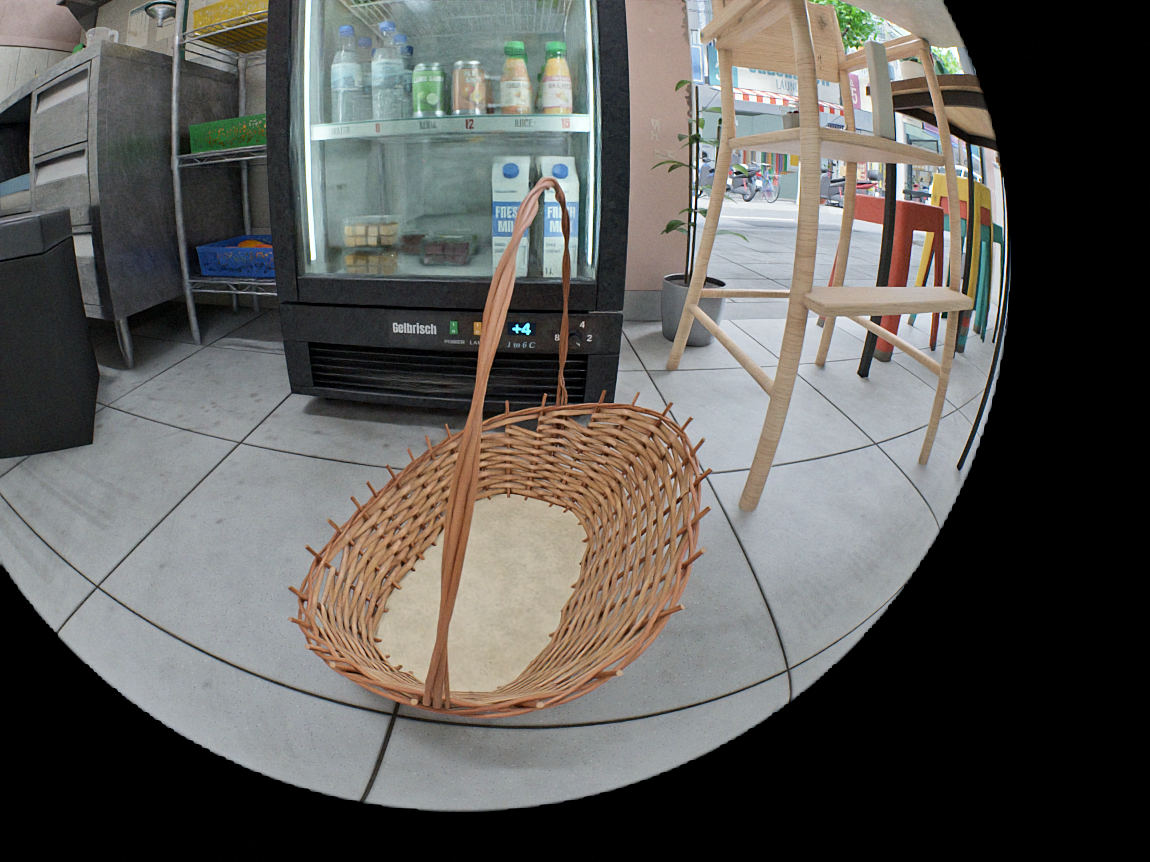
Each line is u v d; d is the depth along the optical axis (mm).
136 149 918
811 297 437
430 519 499
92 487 490
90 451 580
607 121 617
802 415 688
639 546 339
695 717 191
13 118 1037
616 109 612
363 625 334
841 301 408
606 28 588
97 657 174
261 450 676
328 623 292
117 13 1362
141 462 588
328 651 233
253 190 1424
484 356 204
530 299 689
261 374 974
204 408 796
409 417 808
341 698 262
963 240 869
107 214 839
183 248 1078
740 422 708
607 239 653
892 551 270
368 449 701
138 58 870
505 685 274
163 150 1020
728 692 209
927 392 609
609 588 331
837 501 435
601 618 292
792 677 175
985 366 526
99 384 835
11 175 1122
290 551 460
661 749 159
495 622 363
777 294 850
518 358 747
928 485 339
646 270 1295
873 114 443
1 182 1068
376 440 728
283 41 658
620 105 610
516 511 541
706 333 1067
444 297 708
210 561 417
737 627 297
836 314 404
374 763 181
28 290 511
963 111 431
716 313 1050
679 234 1258
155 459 604
